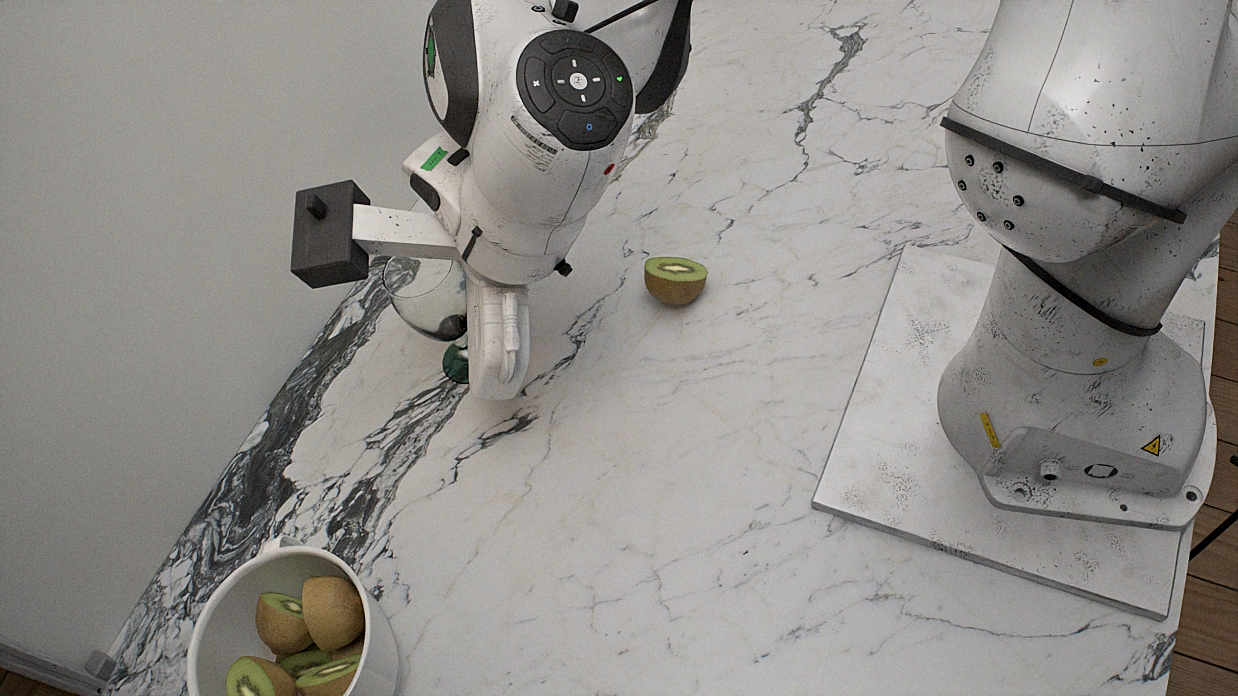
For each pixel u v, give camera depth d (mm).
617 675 594
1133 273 427
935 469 626
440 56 484
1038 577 566
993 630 562
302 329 809
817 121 877
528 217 496
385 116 832
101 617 659
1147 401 520
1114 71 298
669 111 926
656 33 524
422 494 708
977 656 554
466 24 480
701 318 759
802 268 771
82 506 619
